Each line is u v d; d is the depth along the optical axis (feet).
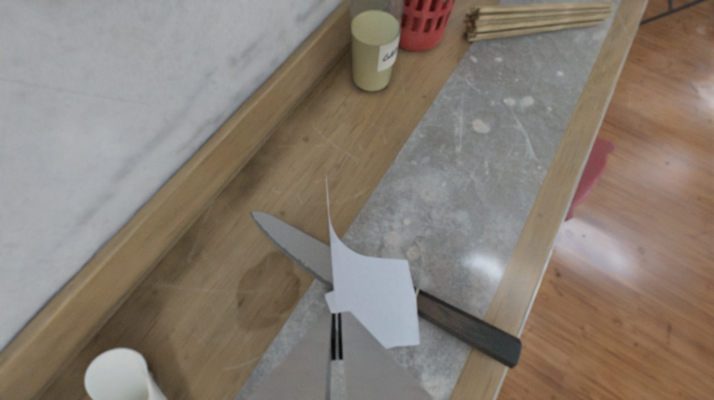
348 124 1.255
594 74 1.388
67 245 0.764
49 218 0.689
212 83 0.896
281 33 1.046
